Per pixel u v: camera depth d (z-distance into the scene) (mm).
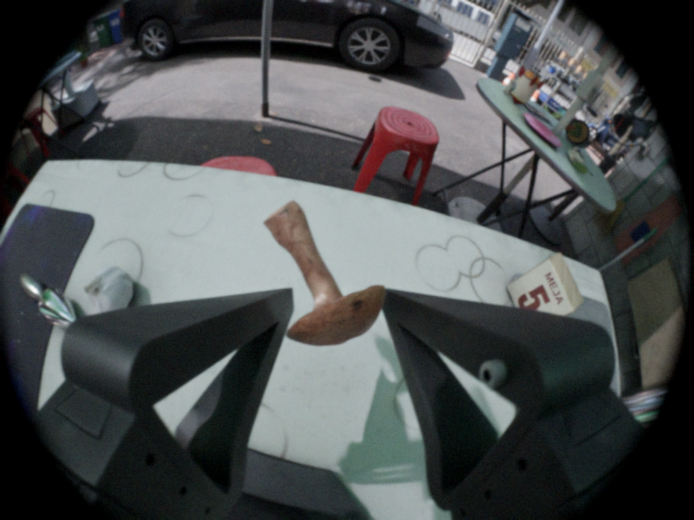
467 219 1288
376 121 998
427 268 276
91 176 253
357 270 259
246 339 57
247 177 293
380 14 1630
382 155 992
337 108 1722
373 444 183
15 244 168
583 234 1453
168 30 1657
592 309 303
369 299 76
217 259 237
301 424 183
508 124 619
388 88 2103
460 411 54
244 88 1717
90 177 252
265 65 1184
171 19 1531
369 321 82
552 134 650
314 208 286
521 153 1026
